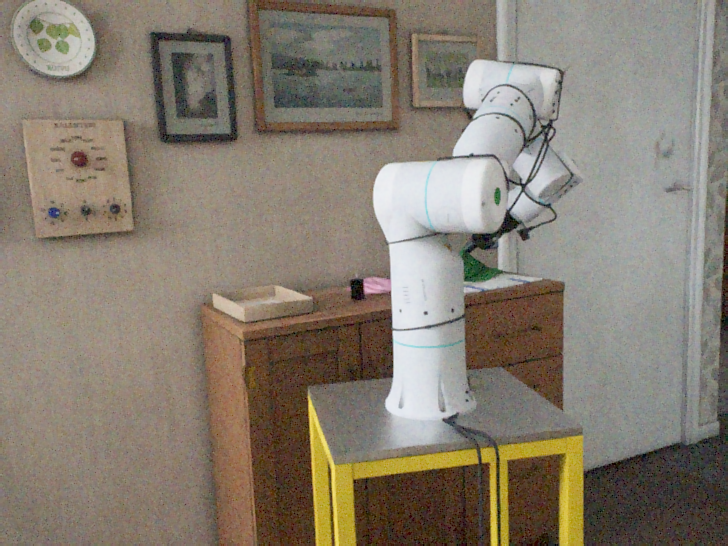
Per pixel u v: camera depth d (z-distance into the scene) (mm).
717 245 2649
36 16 1510
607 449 2513
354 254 1942
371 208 1949
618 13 2281
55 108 1554
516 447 1077
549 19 2156
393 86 1915
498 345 1771
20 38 1497
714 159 2580
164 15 1635
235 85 1731
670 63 2418
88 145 1579
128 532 1746
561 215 2278
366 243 1955
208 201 1735
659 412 2618
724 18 2508
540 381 1852
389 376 1638
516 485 1858
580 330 2381
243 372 1470
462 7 2005
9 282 1554
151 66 1635
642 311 2509
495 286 1797
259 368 1478
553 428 1086
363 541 1654
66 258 1601
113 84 1602
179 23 1652
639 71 2356
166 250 1702
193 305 1750
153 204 1675
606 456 2515
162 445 1758
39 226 1553
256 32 1722
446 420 1107
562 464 1113
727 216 4326
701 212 2559
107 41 1586
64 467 1657
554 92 1333
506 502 1437
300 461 1557
